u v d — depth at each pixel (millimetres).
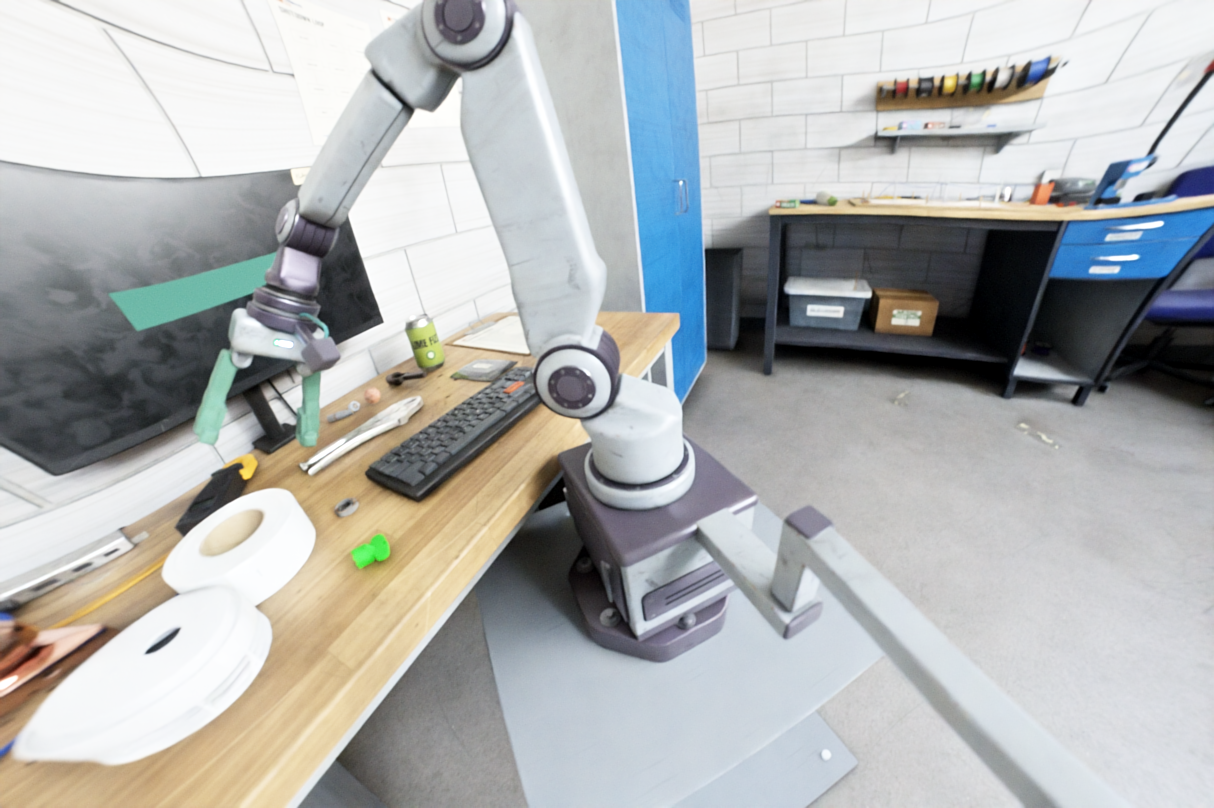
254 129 602
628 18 951
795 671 435
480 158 283
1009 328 1710
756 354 2526
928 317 1982
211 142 552
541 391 372
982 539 1114
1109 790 120
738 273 2397
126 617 352
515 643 512
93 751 227
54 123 436
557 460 564
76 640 314
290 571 389
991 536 1115
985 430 1574
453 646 1058
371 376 934
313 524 467
